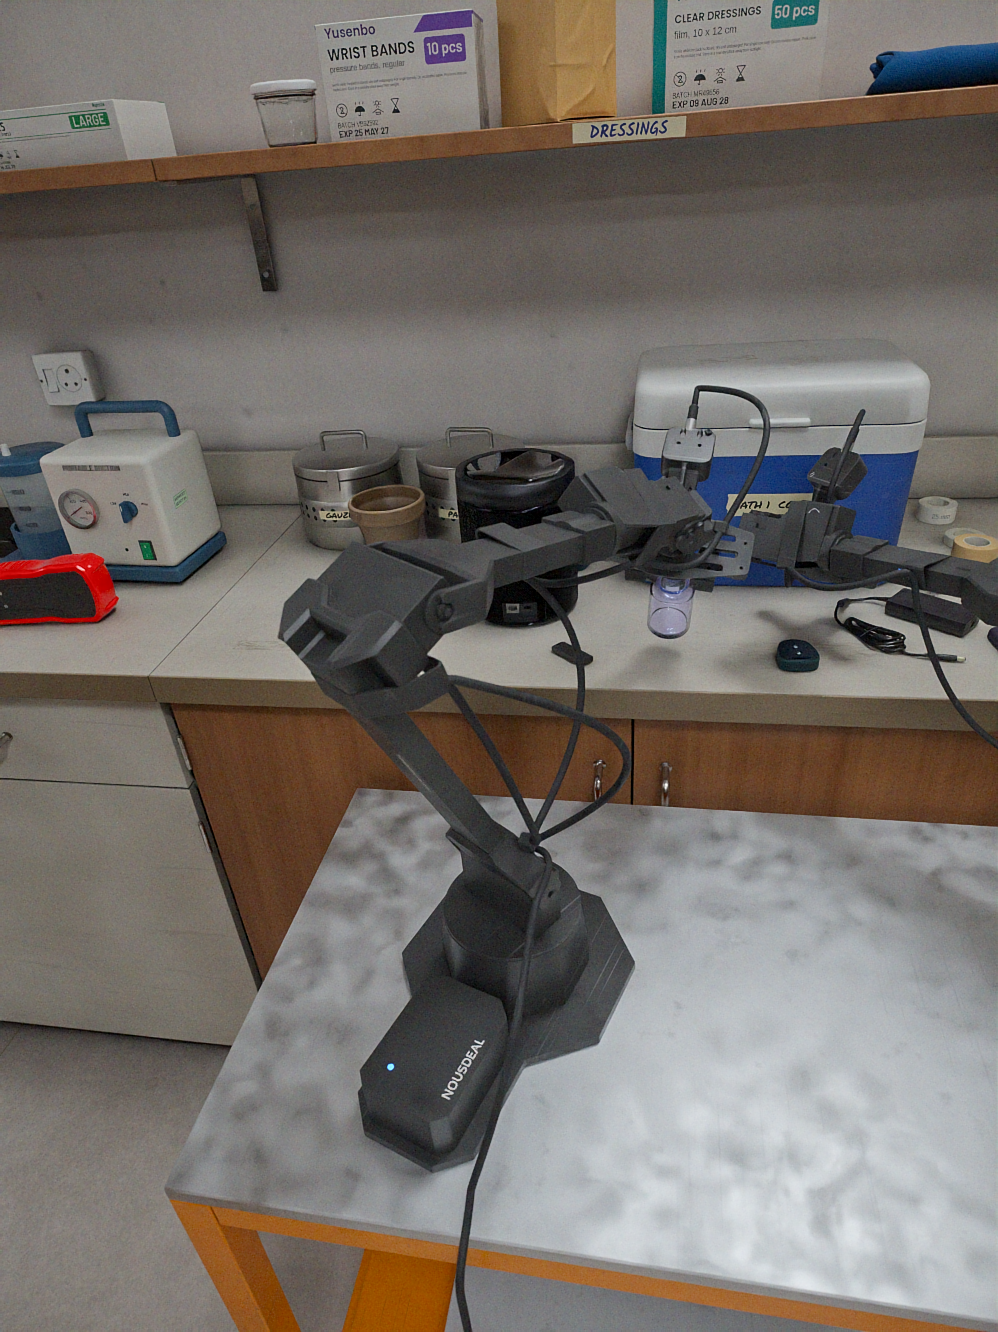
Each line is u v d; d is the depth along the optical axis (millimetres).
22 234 1388
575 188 1227
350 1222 617
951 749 948
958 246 1190
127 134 1076
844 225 1198
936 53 938
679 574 816
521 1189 623
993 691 900
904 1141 633
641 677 972
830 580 952
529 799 994
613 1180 624
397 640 482
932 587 753
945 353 1264
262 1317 746
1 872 1345
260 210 1298
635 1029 728
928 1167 616
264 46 1196
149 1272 1295
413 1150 644
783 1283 561
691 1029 725
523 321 1335
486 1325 936
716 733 987
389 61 1009
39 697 1102
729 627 1055
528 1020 733
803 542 850
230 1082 713
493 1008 694
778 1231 588
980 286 1211
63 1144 1477
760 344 1187
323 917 861
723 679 956
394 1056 663
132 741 1146
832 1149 632
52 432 1571
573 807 977
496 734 1040
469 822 636
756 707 936
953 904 819
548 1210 610
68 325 1457
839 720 928
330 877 909
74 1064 1609
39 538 1302
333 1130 671
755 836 916
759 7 928
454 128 1038
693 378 1050
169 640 1131
